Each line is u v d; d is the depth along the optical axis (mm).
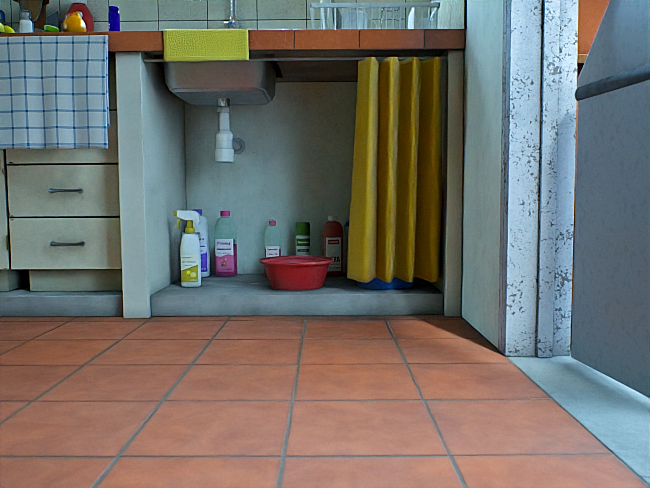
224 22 2342
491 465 869
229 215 2415
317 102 2469
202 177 2493
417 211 1995
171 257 2242
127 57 1877
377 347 1555
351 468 864
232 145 2178
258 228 2510
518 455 905
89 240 2001
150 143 1981
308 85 2463
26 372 1345
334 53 1959
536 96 1408
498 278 1526
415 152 1882
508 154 1421
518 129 1415
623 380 1184
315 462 884
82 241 1999
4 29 1962
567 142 1417
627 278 1168
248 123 2476
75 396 1182
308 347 1560
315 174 2492
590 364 1304
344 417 1064
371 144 1875
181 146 2405
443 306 1969
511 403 1128
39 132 1830
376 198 1979
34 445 947
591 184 1291
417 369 1356
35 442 958
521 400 1144
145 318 1944
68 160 1980
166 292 2027
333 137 2480
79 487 809
